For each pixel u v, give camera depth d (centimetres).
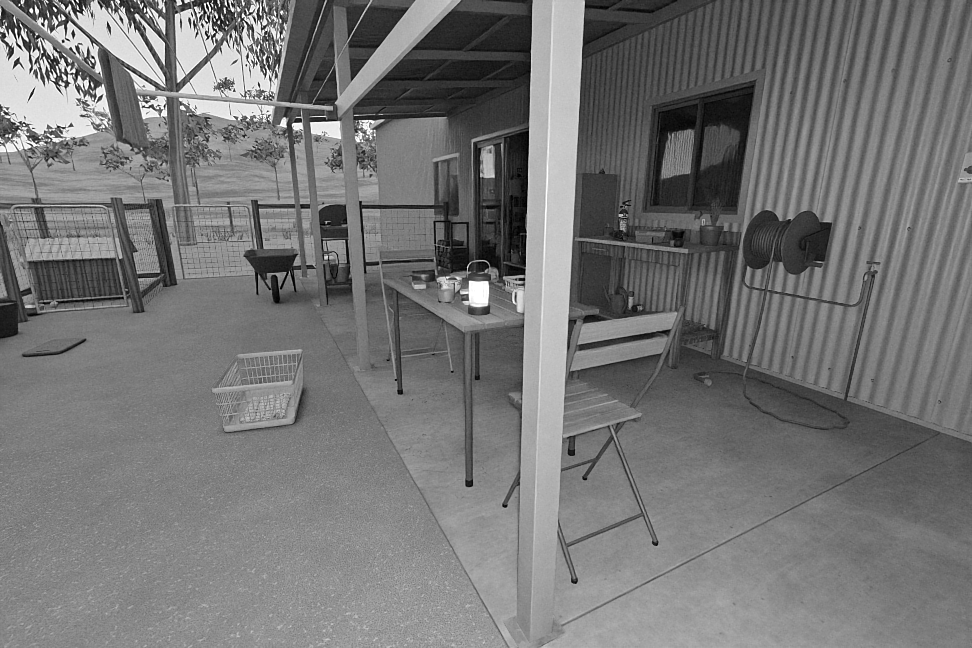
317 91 520.0
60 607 131.4
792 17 279.8
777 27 288.4
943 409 236.0
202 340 386.8
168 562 148.1
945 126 223.4
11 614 129.0
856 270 263.4
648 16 363.0
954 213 224.4
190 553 151.9
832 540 159.7
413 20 139.7
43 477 193.2
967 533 163.5
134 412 253.5
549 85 85.7
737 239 323.8
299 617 128.7
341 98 255.9
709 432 235.2
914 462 208.8
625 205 401.0
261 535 160.4
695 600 135.0
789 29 282.4
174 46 1143.3
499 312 184.1
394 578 142.3
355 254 298.3
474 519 169.1
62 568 145.4
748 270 323.2
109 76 175.5
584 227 422.9
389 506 176.2
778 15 287.0
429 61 446.2
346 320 455.7
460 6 294.3
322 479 193.1
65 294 523.8
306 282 673.0
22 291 499.6
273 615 129.3
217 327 427.4
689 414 255.4
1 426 236.7
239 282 669.7
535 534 112.0
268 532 161.8
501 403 267.9
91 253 529.6
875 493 186.0
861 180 256.4
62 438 225.2
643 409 261.3
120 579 141.3
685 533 162.6
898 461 209.6
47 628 124.9
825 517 171.5
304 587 138.8
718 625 127.0
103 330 414.8
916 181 236.0
